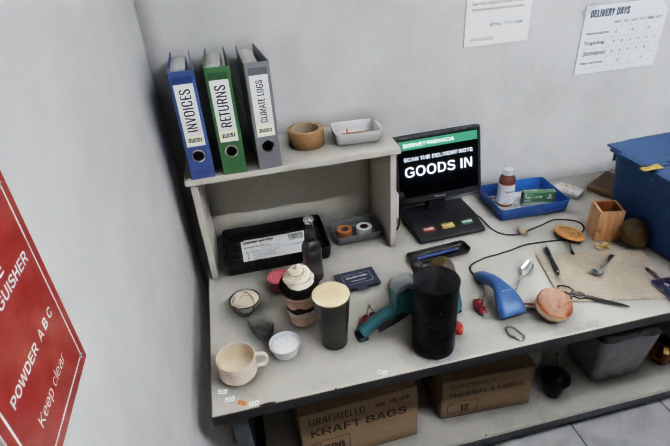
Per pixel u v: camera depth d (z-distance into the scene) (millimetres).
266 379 1122
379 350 1175
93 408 521
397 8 1390
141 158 992
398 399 1617
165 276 1026
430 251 1484
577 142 1768
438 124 1606
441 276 1123
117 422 587
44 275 452
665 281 1304
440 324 1073
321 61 1418
